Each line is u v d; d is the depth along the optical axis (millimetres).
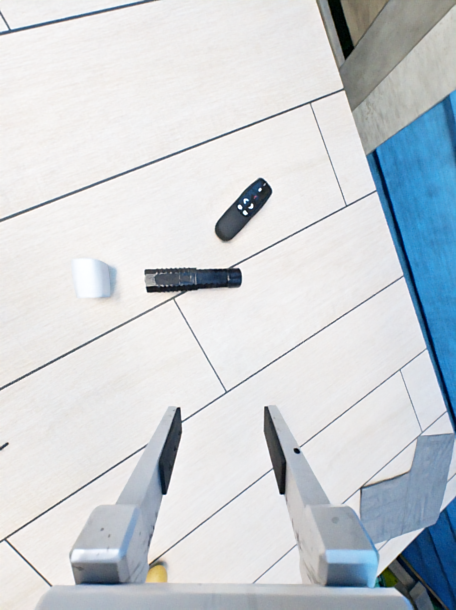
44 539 280
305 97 328
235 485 349
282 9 308
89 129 258
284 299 346
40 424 269
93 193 264
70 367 273
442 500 494
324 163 346
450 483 500
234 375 333
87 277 226
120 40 259
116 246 275
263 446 357
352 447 410
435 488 483
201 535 340
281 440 82
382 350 411
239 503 354
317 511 54
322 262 359
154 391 303
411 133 369
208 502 339
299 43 319
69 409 276
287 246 340
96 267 230
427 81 319
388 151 406
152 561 322
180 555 333
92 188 263
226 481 344
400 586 750
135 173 275
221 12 287
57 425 274
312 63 327
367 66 374
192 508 332
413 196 408
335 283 370
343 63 403
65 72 247
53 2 239
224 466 341
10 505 267
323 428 388
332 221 358
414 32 311
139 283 286
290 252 342
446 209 379
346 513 54
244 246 321
